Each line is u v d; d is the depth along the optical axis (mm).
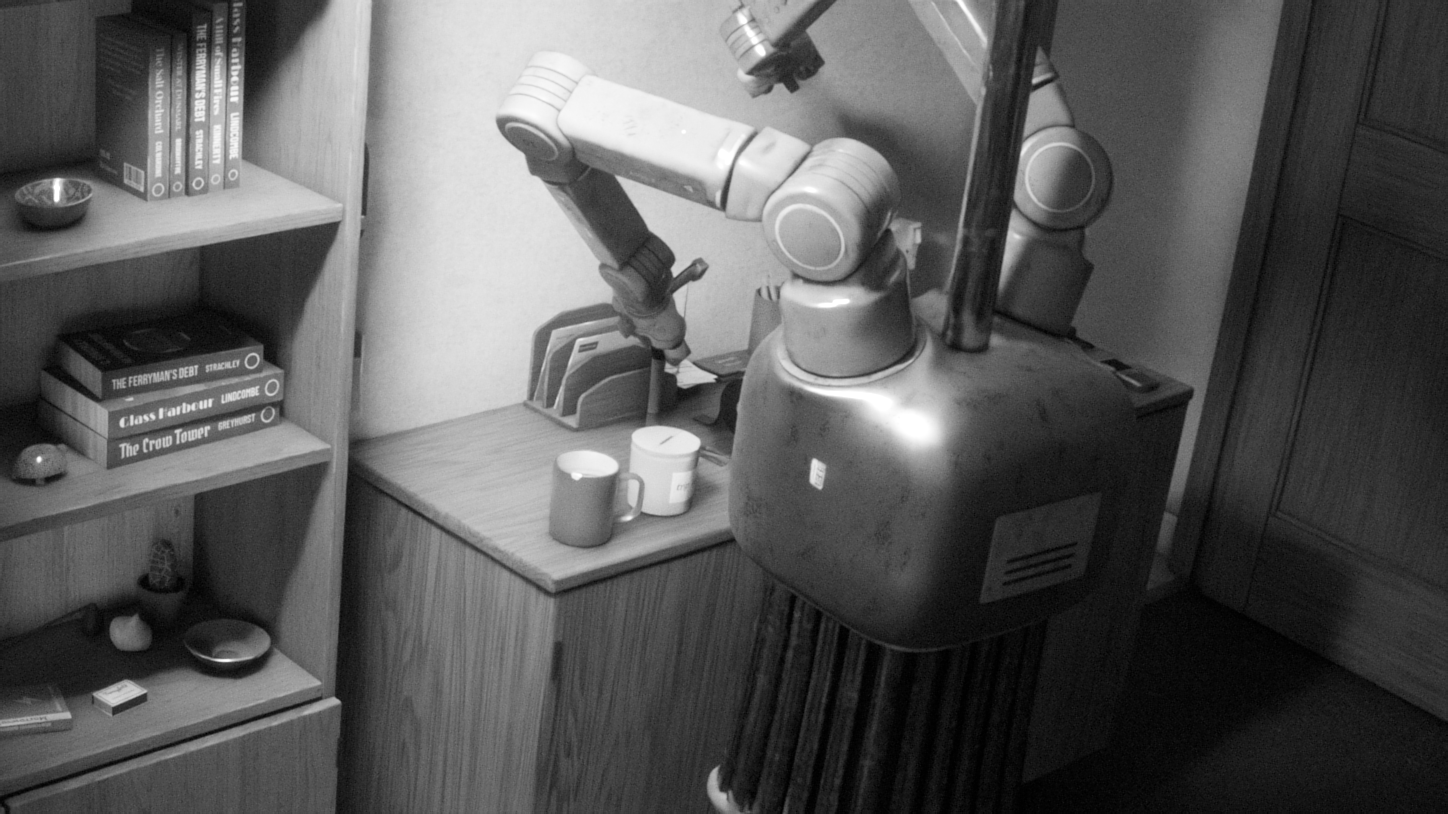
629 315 2690
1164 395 3143
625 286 2562
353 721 3010
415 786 2920
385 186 2753
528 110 2290
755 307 3162
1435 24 3574
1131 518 3227
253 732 2558
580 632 2623
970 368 2226
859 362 2212
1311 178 3874
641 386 2969
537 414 2988
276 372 2477
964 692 2381
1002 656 2374
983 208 2191
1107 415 2228
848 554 2263
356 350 2691
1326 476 4022
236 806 2594
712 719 2841
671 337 2683
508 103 2310
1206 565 4363
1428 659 3900
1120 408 2242
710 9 2927
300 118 2364
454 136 2779
